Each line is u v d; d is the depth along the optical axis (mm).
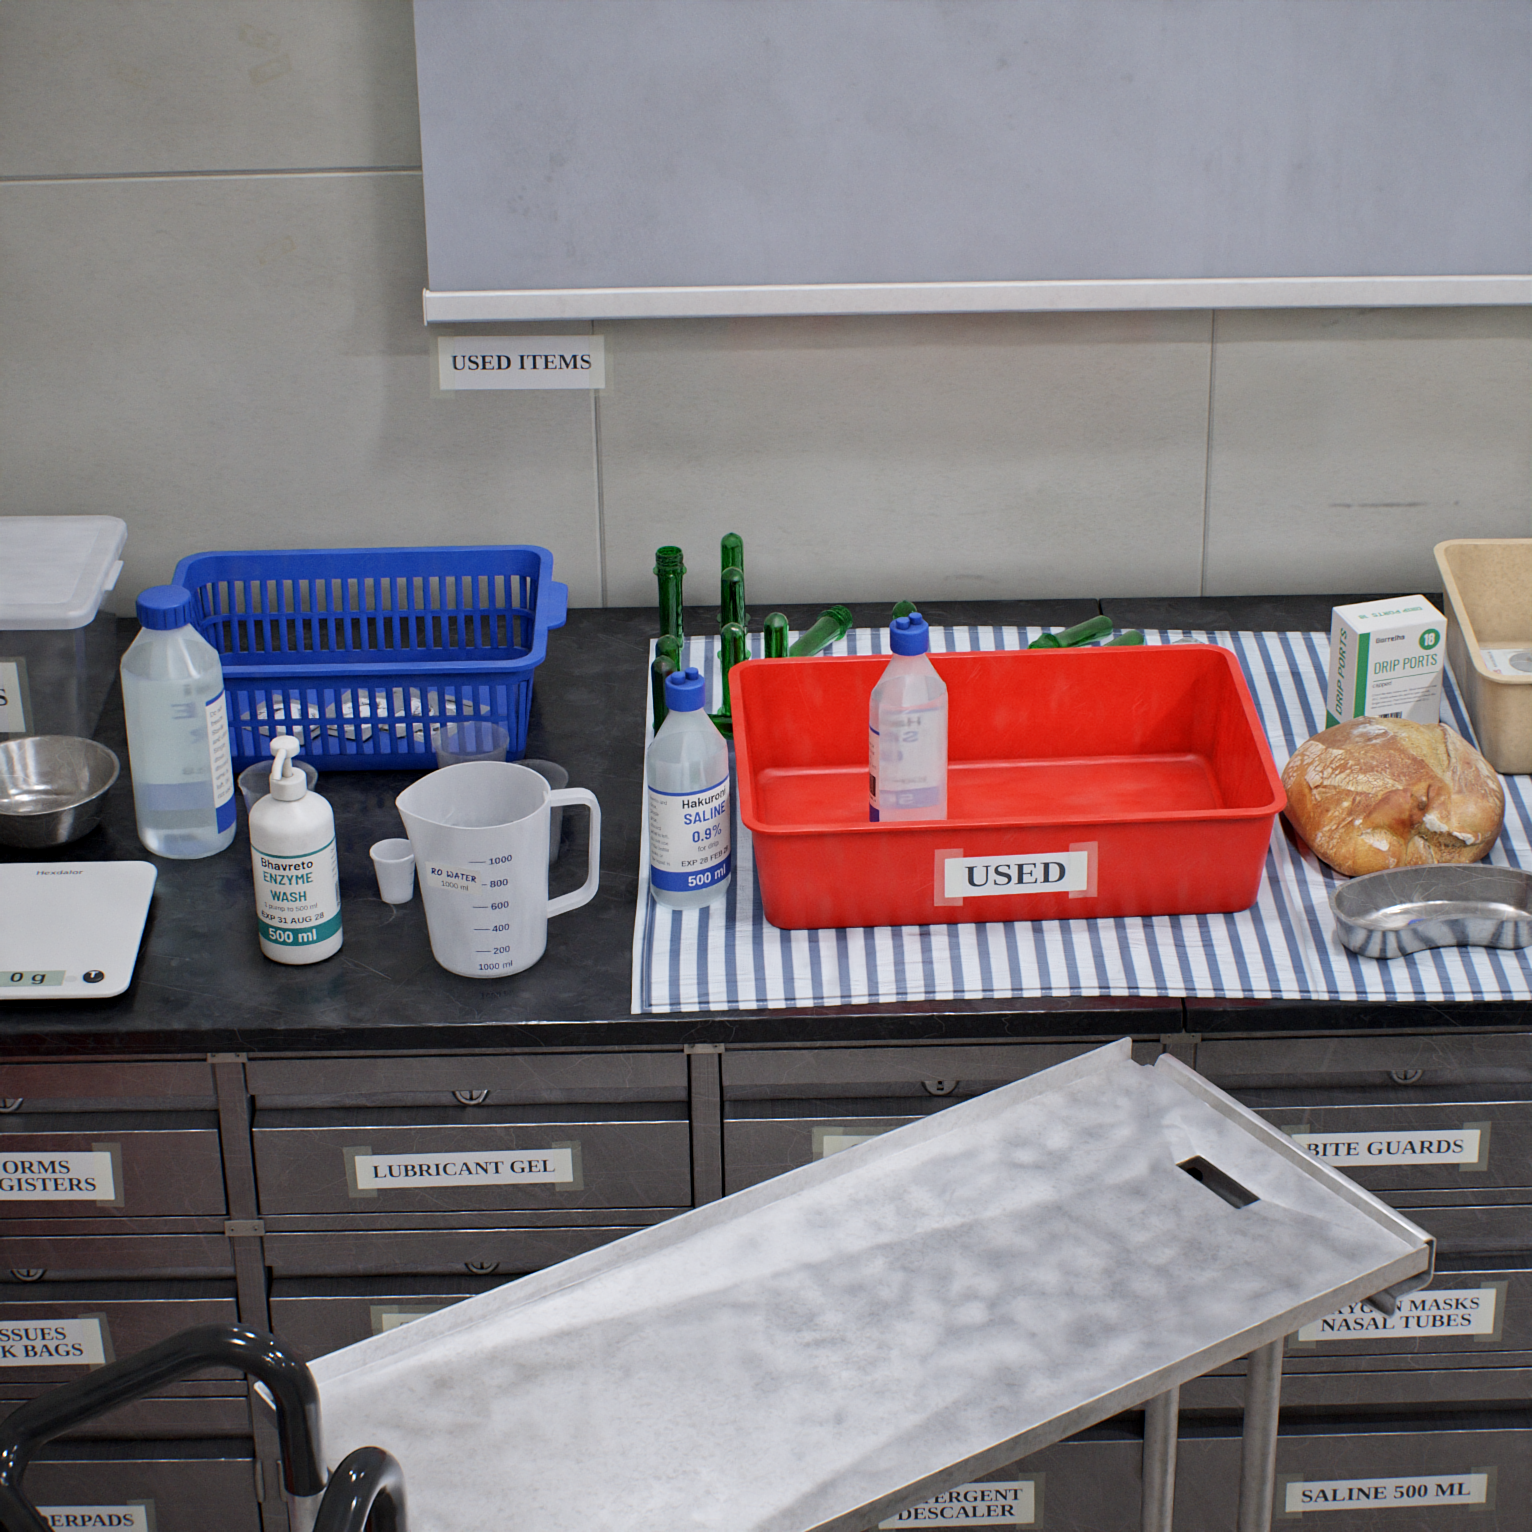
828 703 3395
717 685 3580
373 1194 3159
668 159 3457
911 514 3700
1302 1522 3351
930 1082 3147
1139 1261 2640
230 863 3291
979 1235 2671
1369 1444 3310
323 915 3123
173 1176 3146
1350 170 3474
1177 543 3721
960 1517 3338
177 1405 3262
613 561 3718
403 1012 3071
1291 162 3469
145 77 3469
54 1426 2388
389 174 3521
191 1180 3148
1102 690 3404
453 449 3657
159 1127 3128
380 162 3515
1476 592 3606
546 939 3150
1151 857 3150
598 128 3441
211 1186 3152
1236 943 3149
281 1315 3217
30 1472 3295
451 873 3061
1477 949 3136
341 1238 3180
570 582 3728
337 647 3665
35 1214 3162
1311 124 3452
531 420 3644
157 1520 3323
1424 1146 3157
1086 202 3485
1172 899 3176
